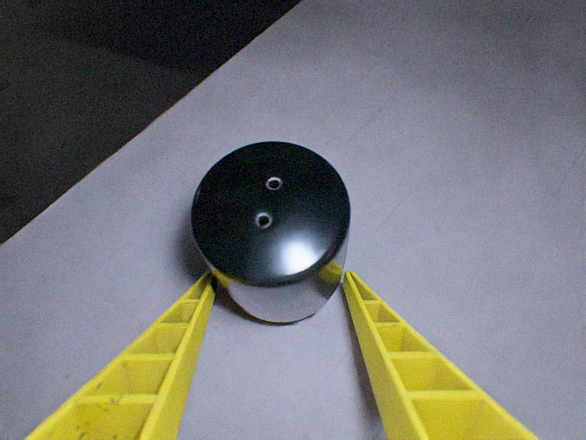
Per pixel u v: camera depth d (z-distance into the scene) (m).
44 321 0.165
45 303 0.168
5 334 0.163
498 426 0.071
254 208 0.091
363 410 0.145
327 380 0.150
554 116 0.204
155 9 1.487
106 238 0.182
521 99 0.210
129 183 0.195
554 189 0.184
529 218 0.178
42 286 0.172
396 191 0.187
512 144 0.197
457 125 0.204
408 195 0.186
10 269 0.176
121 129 1.220
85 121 1.241
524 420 0.141
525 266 0.168
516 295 0.162
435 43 0.233
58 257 0.178
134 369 0.085
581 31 0.233
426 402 0.075
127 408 0.071
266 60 0.232
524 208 0.180
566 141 0.197
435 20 0.242
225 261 0.087
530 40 0.231
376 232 0.178
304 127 0.207
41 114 1.262
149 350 0.095
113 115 1.248
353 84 0.220
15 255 0.179
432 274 0.168
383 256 0.172
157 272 0.173
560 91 0.212
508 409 0.143
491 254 0.171
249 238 0.088
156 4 1.501
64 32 1.446
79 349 0.159
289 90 0.220
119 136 1.207
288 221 0.089
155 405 0.070
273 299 0.097
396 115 0.209
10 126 1.244
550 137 0.198
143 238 0.181
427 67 0.224
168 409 0.075
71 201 0.192
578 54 0.224
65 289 0.171
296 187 0.093
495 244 0.173
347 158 0.197
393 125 0.206
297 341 0.157
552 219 0.177
